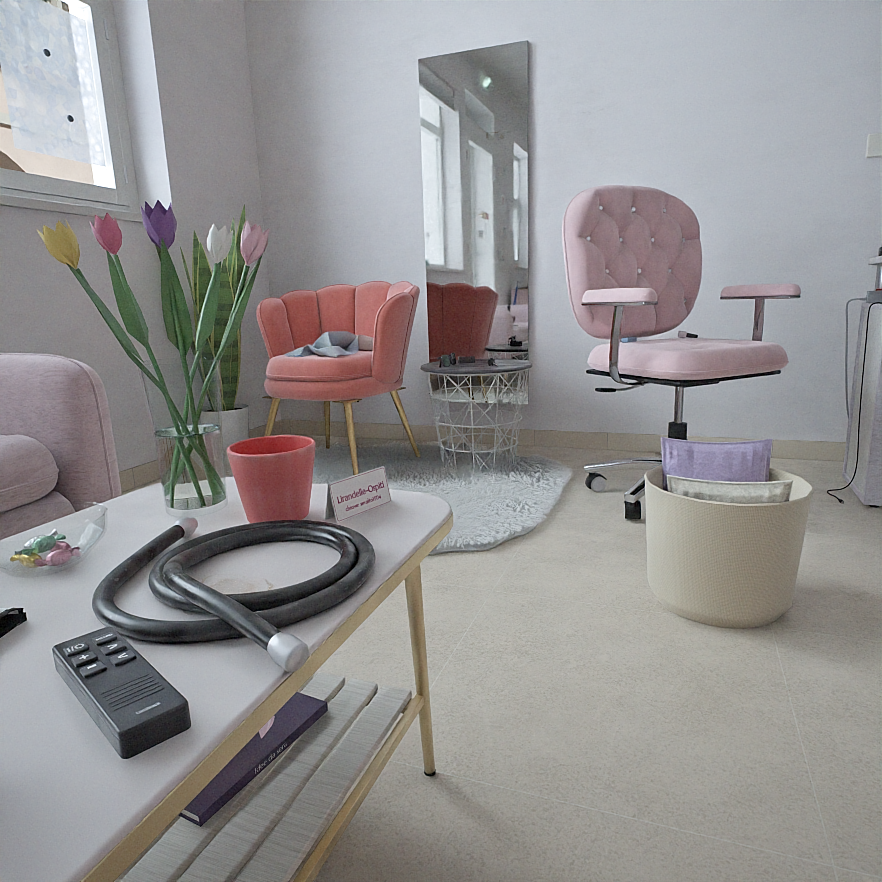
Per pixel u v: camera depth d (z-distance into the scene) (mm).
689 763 950
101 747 401
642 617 1378
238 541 713
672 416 2730
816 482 2280
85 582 643
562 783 919
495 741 1010
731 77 2388
